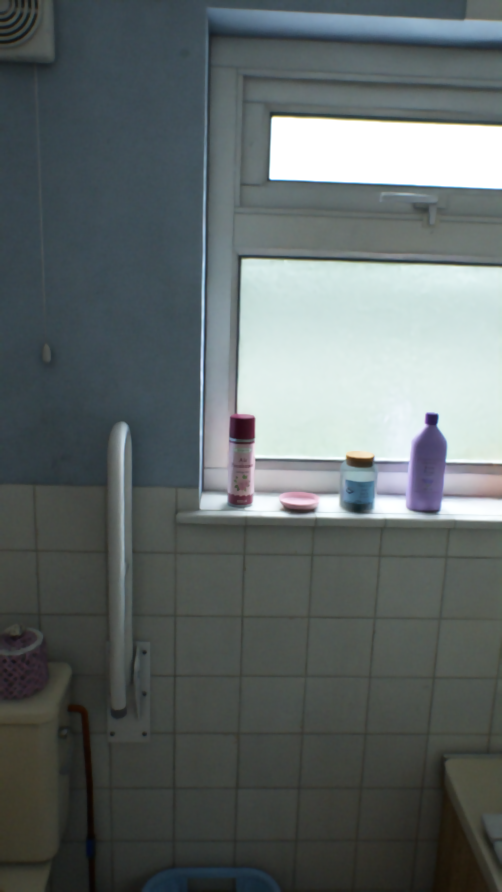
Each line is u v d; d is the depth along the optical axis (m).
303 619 1.535
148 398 1.412
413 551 1.507
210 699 1.572
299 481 1.607
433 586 1.529
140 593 1.505
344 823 1.666
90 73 1.267
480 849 1.358
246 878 1.645
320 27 1.329
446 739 1.622
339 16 1.271
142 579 1.497
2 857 1.433
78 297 1.359
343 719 1.598
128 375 1.399
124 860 1.665
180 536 1.478
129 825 1.643
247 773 1.622
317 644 1.551
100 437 1.427
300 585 1.515
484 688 1.594
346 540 1.495
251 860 1.680
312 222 1.473
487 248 1.500
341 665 1.565
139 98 1.280
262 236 1.476
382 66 1.408
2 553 1.471
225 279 1.494
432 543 1.505
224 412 1.562
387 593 1.528
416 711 1.601
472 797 1.490
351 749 1.618
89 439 1.427
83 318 1.369
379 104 1.444
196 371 1.403
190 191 1.322
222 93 1.407
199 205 1.328
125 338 1.381
